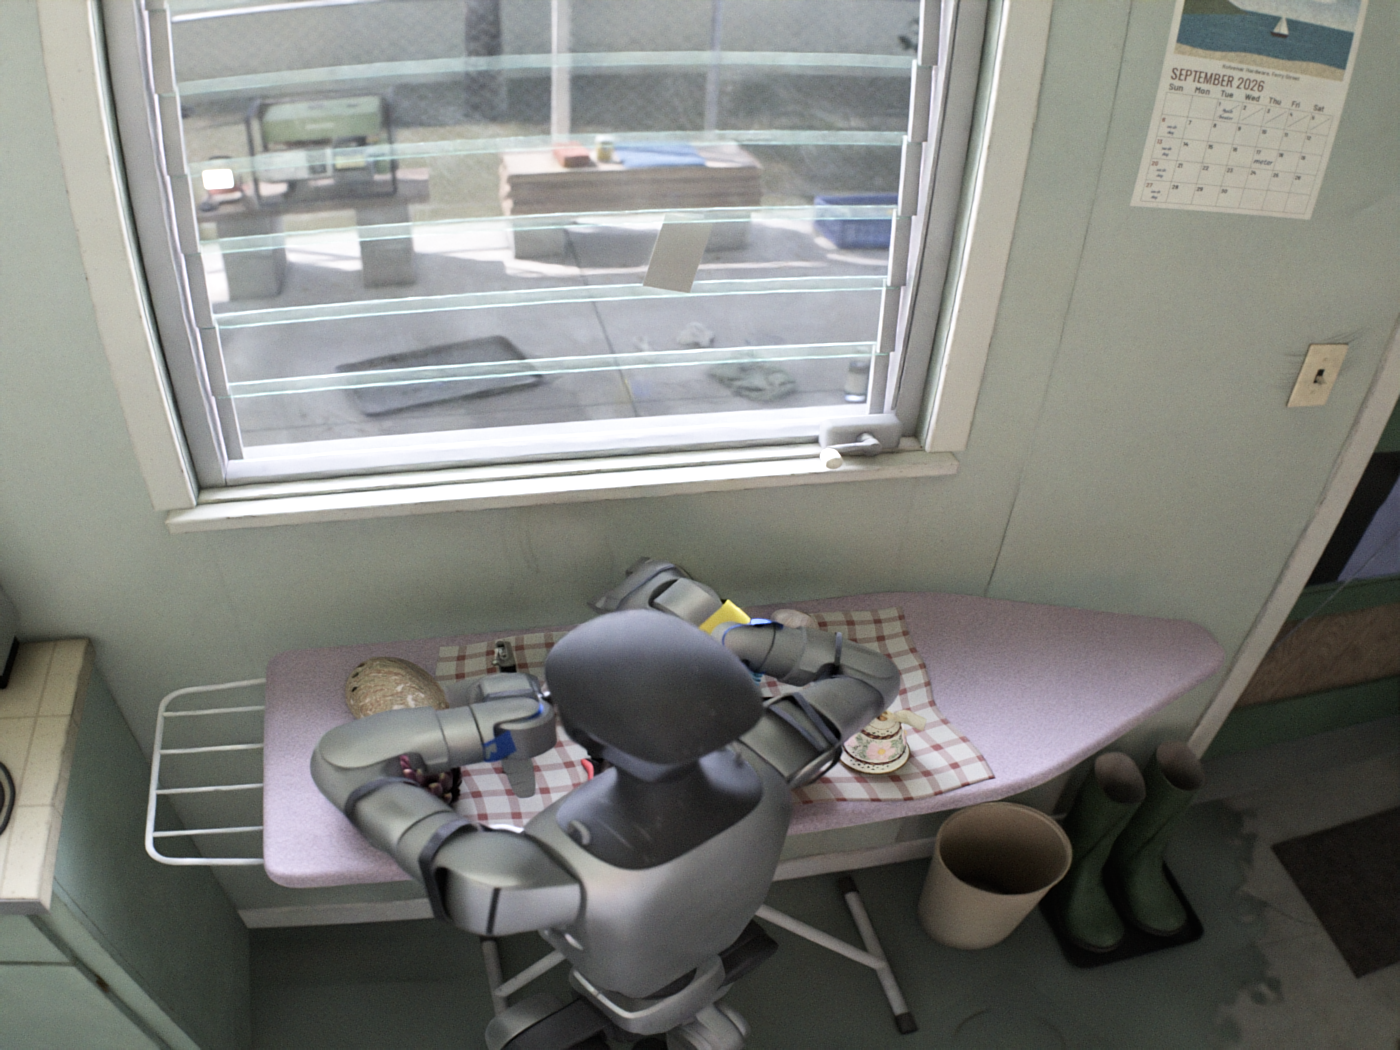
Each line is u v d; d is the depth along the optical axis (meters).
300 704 1.253
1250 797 2.179
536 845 0.831
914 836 2.021
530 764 1.063
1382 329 1.355
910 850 2.035
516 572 1.384
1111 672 1.331
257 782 1.587
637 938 0.855
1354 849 2.029
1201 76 1.056
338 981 1.788
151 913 1.352
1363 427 1.464
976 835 1.925
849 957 1.874
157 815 1.491
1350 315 1.328
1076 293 1.236
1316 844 2.049
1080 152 1.108
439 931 1.898
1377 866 1.984
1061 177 1.126
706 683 0.732
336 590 1.353
